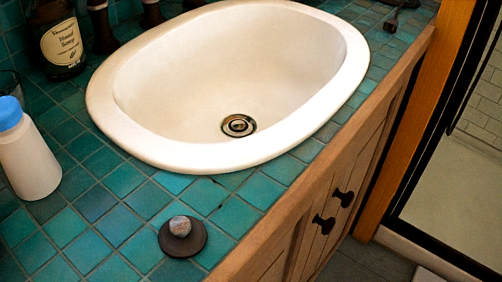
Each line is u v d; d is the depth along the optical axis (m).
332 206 0.646
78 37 0.488
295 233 0.539
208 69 0.705
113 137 0.411
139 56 0.554
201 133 0.628
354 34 0.605
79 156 0.399
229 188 0.377
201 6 0.663
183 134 0.623
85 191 0.366
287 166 0.401
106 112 0.439
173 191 0.371
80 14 0.553
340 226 0.924
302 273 0.767
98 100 0.455
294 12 0.671
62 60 0.477
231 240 0.334
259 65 0.748
